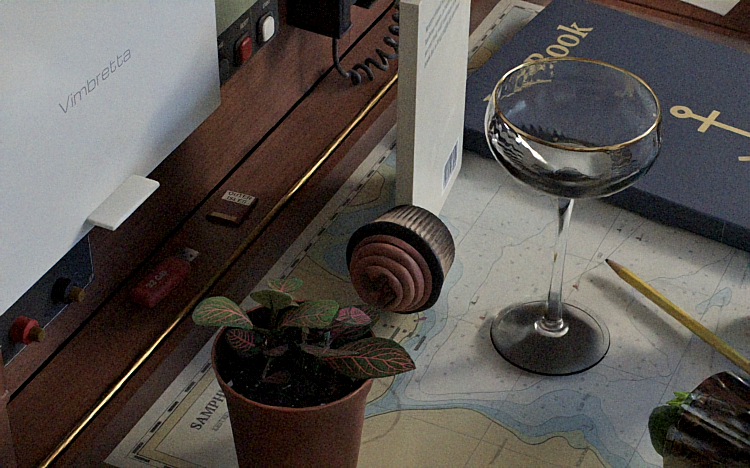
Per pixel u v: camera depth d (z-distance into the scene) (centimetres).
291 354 90.4
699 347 104.9
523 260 110.2
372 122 121.2
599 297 107.9
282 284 87.9
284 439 87.8
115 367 99.3
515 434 97.6
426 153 104.7
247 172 115.3
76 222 88.6
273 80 117.2
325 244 109.8
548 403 99.9
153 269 105.2
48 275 95.8
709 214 112.2
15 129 80.7
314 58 122.7
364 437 96.4
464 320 105.1
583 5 132.1
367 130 120.4
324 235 110.5
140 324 102.4
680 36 129.7
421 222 102.2
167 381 98.7
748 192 114.5
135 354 100.3
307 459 89.2
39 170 83.8
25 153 82.1
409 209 103.1
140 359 99.6
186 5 92.9
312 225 111.2
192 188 110.3
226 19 103.8
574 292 108.1
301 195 113.8
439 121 106.6
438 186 110.6
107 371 99.0
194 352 100.8
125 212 90.0
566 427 98.4
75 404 96.7
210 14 95.9
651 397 101.0
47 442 94.2
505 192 115.9
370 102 122.7
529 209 114.6
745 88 124.7
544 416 99.0
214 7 96.1
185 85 95.5
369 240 101.2
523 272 109.3
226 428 96.1
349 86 124.5
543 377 101.6
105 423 95.7
